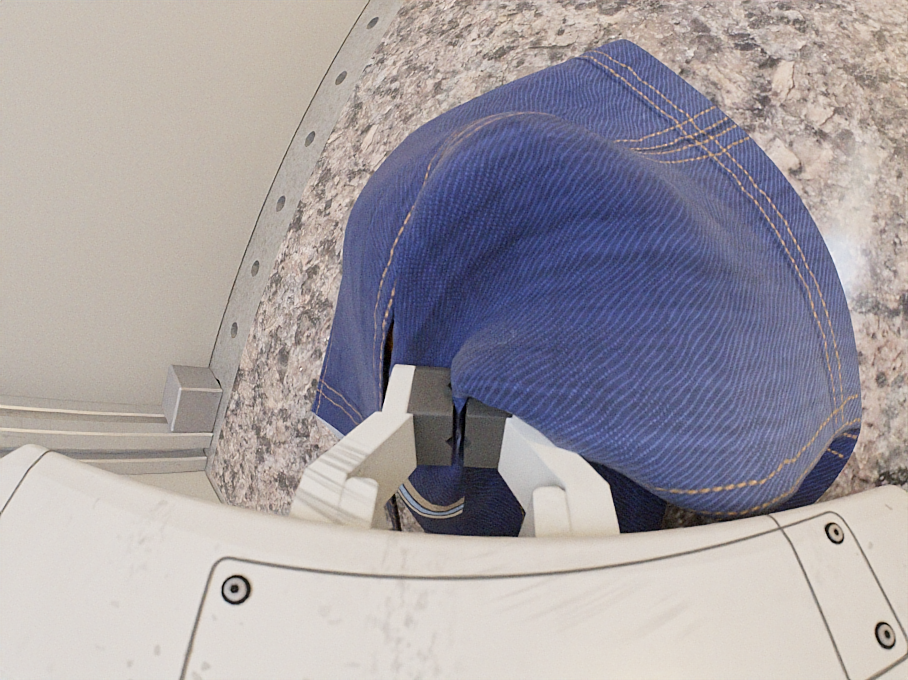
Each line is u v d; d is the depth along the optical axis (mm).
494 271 88
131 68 164
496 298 90
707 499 62
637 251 75
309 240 226
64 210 170
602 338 72
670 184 81
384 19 231
